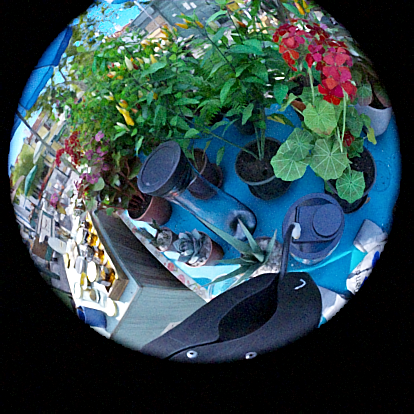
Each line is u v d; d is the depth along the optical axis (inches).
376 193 10.24
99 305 15.55
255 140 16.91
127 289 15.11
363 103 8.03
